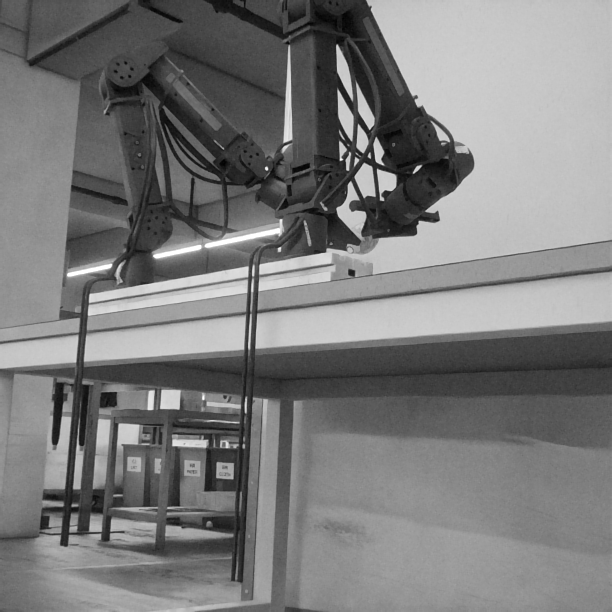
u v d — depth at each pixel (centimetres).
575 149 179.8
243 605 207.2
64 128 582.7
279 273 115.3
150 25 510.4
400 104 129.8
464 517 206.7
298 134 120.3
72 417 136.2
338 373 197.7
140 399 1464.6
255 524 232.0
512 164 190.8
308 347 110.8
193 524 687.1
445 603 205.4
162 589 366.4
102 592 352.2
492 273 89.8
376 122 115.8
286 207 121.9
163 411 516.0
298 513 227.0
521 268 87.5
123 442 787.4
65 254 592.2
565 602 193.2
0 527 528.6
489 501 204.6
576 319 83.5
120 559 456.5
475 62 201.9
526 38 192.9
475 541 204.6
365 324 102.4
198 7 487.1
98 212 970.2
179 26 510.0
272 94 723.2
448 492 209.5
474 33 203.3
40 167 567.8
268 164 152.8
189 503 695.9
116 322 137.9
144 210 138.2
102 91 149.5
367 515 218.1
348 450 223.4
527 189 187.1
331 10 119.7
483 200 194.8
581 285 83.7
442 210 201.6
